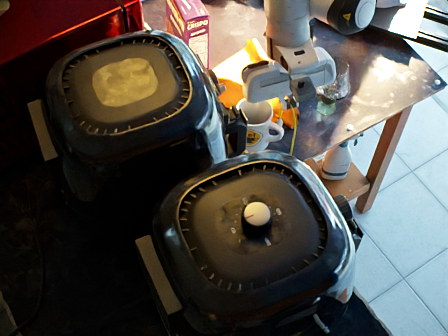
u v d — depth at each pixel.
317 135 1.649
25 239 1.221
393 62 1.787
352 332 1.136
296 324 0.888
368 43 1.823
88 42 1.167
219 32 1.832
